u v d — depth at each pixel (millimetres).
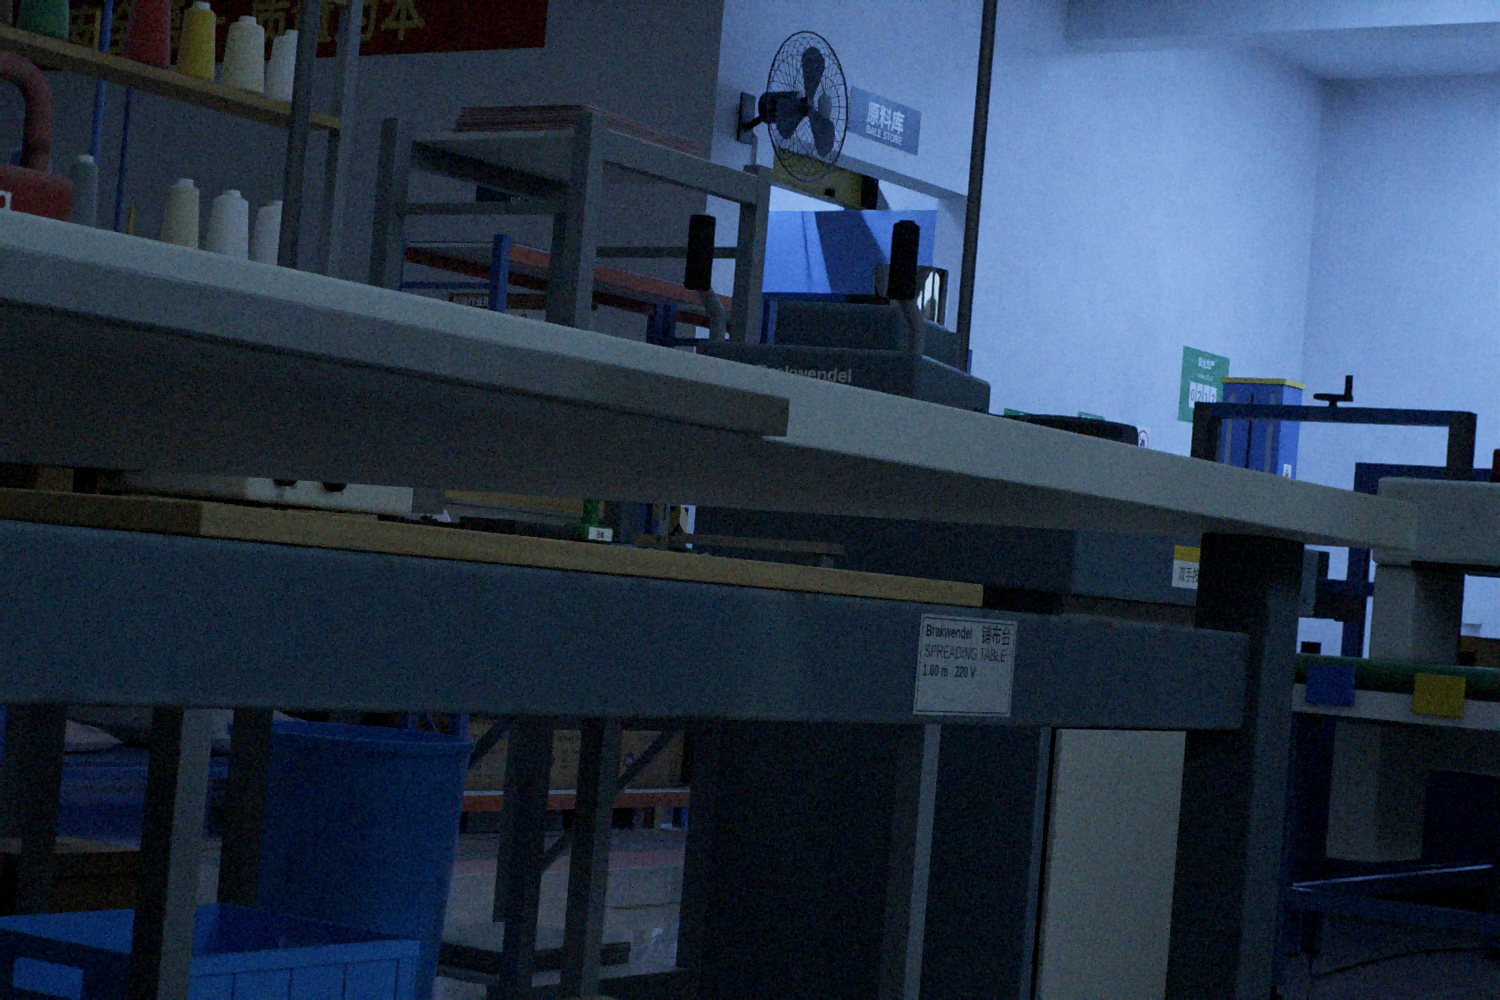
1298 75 16206
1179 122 14949
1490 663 8897
